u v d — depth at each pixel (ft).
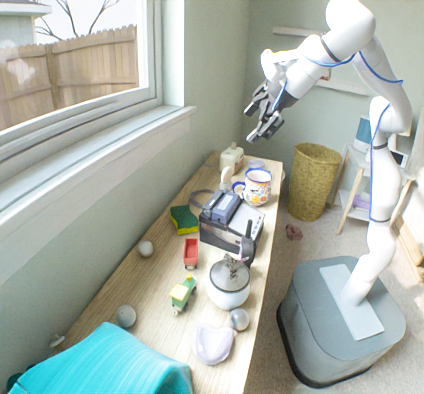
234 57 4.272
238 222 1.964
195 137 3.103
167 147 2.375
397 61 4.164
